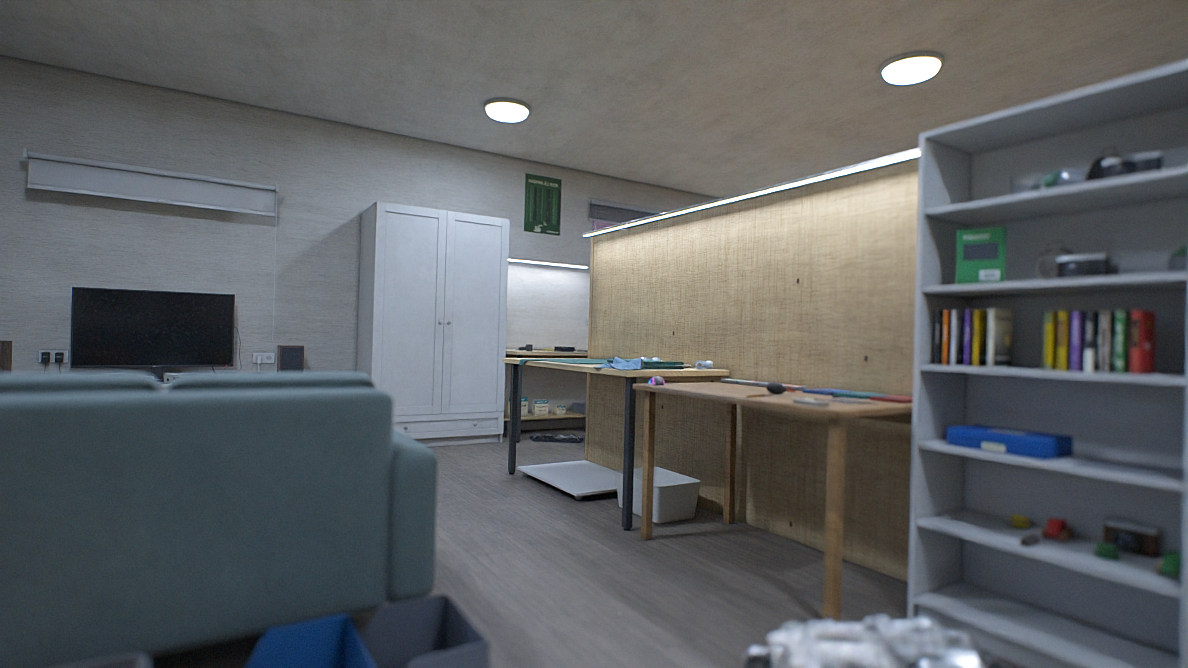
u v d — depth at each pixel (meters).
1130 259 1.880
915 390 2.122
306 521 1.680
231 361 4.710
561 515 3.271
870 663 1.331
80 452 1.423
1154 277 1.597
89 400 1.443
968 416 2.268
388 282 4.922
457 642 1.678
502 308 5.441
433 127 5.316
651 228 3.990
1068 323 1.808
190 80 4.452
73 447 1.416
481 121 5.134
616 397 4.278
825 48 3.703
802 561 2.680
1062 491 2.012
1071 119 1.919
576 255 6.524
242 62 4.126
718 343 3.434
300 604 1.672
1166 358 1.803
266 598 1.627
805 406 2.088
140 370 4.542
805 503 2.906
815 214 2.904
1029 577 2.086
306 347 5.137
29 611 1.376
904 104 4.522
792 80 4.165
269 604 1.631
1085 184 1.729
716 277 3.462
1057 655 1.749
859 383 2.683
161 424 1.503
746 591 2.339
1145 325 1.674
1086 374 1.715
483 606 2.145
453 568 2.486
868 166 2.538
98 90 4.398
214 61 4.123
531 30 3.586
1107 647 1.792
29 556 1.378
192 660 1.745
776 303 3.089
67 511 1.415
